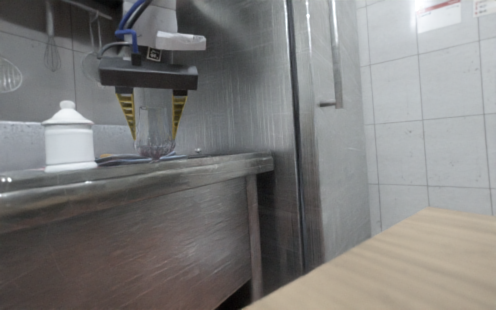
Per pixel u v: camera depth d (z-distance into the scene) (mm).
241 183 610
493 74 970
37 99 753
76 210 276
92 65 840
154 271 401
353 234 874
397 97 1153
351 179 896
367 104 1227
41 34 772
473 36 1000
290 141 653
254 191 631
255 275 624
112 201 309
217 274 521
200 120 845
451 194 1049
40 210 251
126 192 325
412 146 1123
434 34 1069
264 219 705
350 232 840
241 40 737
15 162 694
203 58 830
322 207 617
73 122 450
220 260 531
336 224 709
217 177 473
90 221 328
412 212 1130
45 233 289
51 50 717
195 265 473
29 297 276
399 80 1146
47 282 289
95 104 886
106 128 898
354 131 987
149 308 390
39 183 255
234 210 581
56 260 296
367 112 1228
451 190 1049
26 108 731
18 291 269
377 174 1209
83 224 321
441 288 141
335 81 619
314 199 622
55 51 724
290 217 658
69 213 271
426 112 1091
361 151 1085
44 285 286
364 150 1148
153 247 402
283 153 666
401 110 1145
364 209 1067
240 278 585
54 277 294
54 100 787
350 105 955
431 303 129
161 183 370
